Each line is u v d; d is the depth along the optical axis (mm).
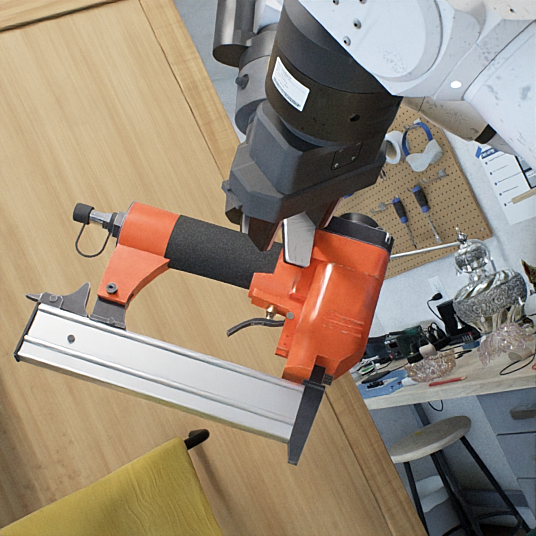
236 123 760
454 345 3202
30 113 860
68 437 807
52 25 889
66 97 878
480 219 3060
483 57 426
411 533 921
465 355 2872
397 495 924
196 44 3388
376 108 519
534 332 2651
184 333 873
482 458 3655
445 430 3064
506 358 2494
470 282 2709
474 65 429
